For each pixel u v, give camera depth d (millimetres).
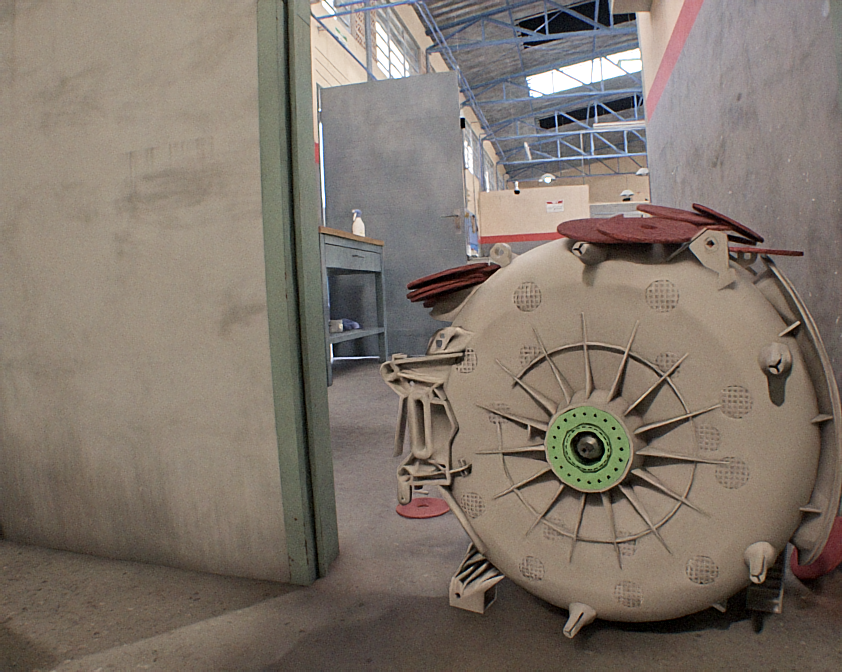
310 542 906
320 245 2995
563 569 694
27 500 1043
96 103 920
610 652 677
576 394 683
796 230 1280
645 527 641
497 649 705
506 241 12174
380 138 4278
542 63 10122
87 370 971
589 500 689
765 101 1409
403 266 4333
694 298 589
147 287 923
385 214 4324
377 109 4262
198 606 832
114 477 979
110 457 976
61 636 734
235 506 920
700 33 2002
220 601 849
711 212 755
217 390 907
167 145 891
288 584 905
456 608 814
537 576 712
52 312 981
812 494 587
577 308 656
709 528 598
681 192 2649
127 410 956
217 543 937
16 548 1030
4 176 986
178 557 961
